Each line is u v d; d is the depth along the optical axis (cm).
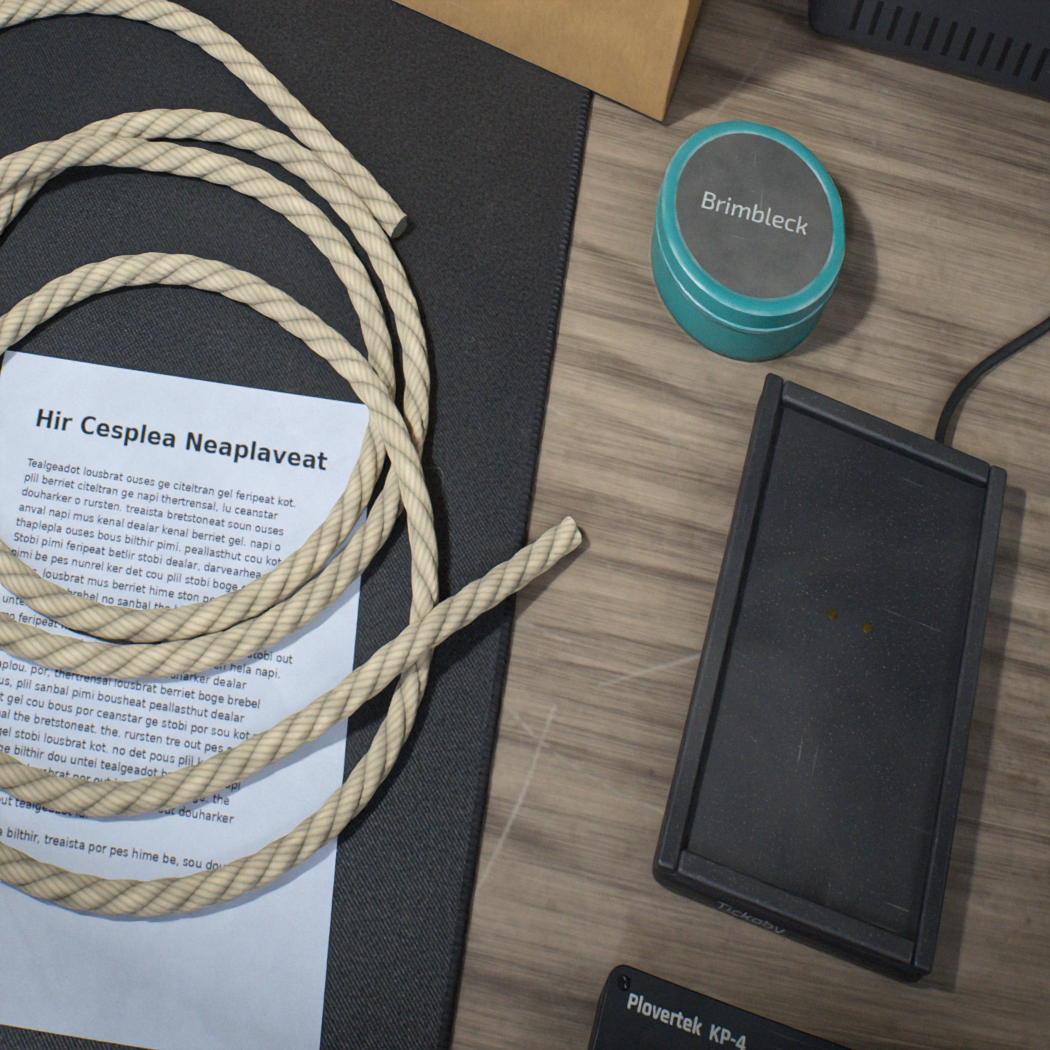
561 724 55.2
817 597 57.3
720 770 54.0
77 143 60.9
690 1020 49.3
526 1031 50.4
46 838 50.7
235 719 53.4
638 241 64.5
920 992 52.5
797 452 59.8
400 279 60.8
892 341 64.0
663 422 61.0
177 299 60.2
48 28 64.9
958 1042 51.9
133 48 65.0
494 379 60.5
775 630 56.5
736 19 70.3
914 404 62.8
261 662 54.4
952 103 69.8
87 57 64.5
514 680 55.7
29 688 52.8
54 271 60.0
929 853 53.3
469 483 58.5
